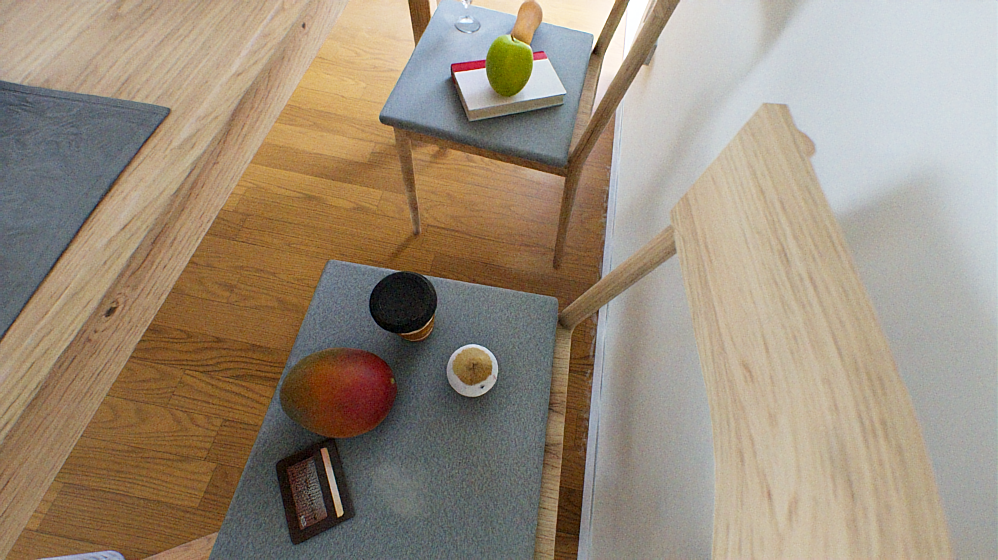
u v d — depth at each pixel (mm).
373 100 1341
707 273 275
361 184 1190
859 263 315
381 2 1570
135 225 278
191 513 807
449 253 1117
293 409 419
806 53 434
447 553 440
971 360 228
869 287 302
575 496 884
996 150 237
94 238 258
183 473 835
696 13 816
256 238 1083
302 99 1314
